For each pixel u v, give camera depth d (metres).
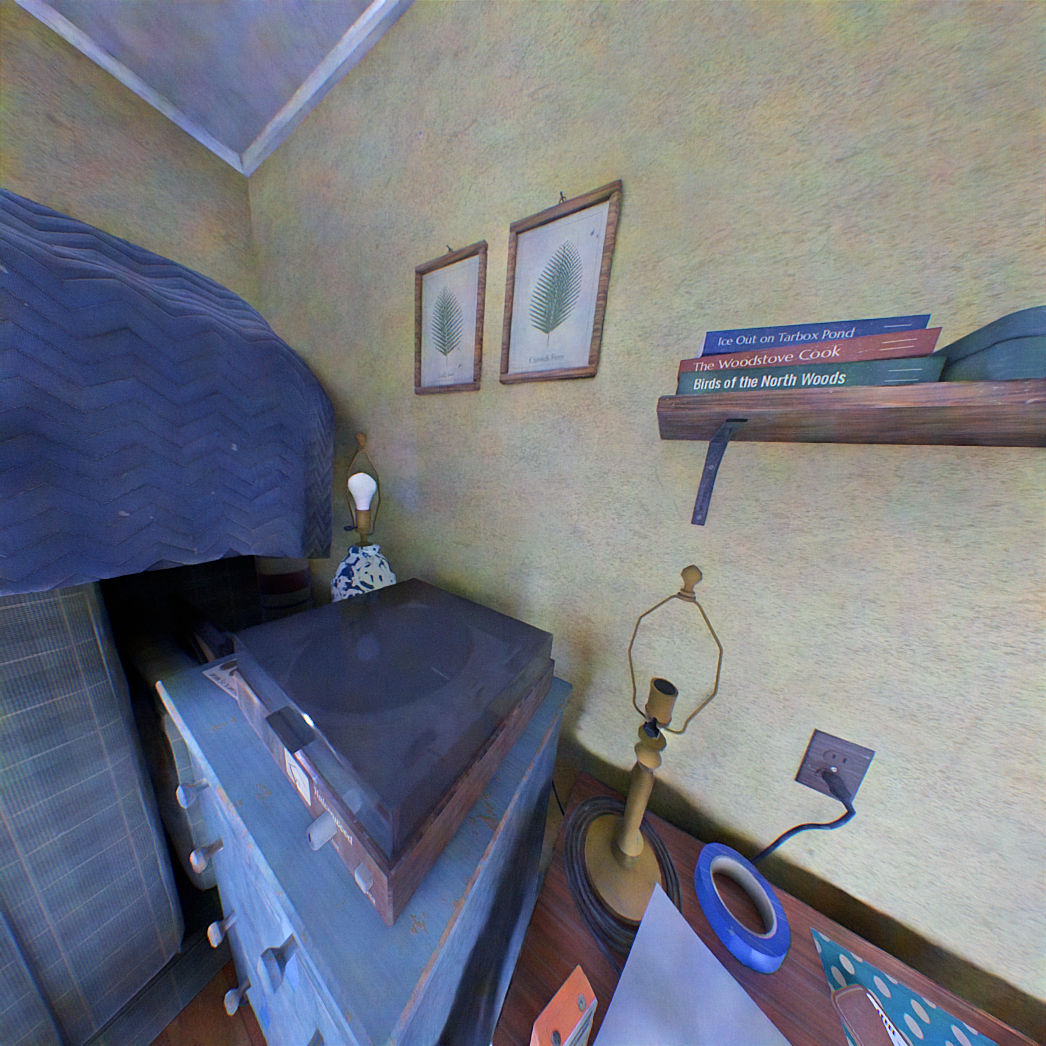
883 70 0.327
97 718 0.456
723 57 0.389
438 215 0.652
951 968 0.409
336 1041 0.298
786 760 0.472
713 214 0.418
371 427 0.886
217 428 0.501
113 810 0.491
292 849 0.291
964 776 0.376
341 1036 0.285
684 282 0.446
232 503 0.545
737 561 0.465
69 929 0.469
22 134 0.696
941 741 0.382
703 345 0.317
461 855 0.300
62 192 0.750
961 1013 0.341
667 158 0.435
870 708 0.412
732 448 0.447
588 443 0.558
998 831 0.368
